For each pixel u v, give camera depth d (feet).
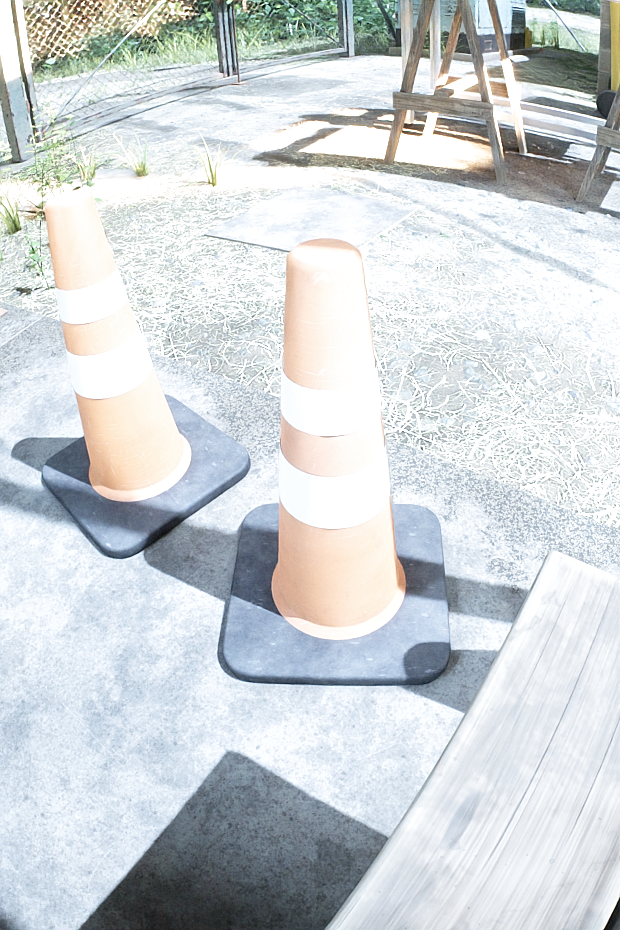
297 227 5.306
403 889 0.607
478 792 0.689
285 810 1.986
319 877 1.802
